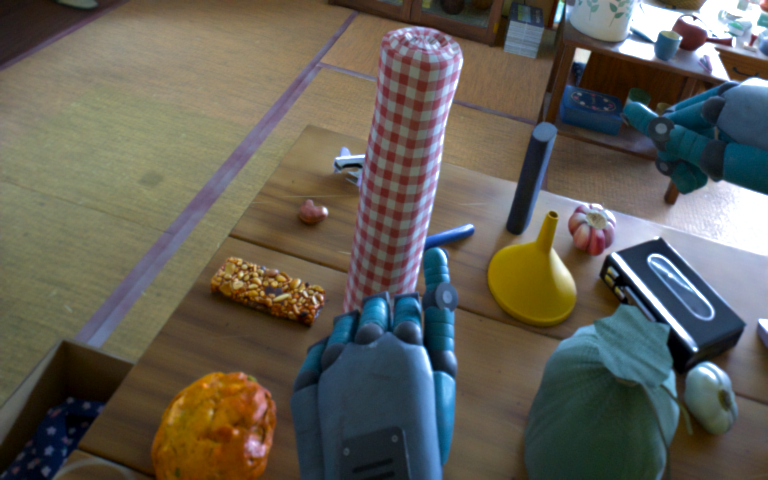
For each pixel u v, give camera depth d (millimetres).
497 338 546
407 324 333
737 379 554
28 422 900
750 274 680
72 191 1490
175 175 1603
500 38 2729
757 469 484
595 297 609
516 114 2186
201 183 1595
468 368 514
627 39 1823
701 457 484
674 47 1708
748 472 480
